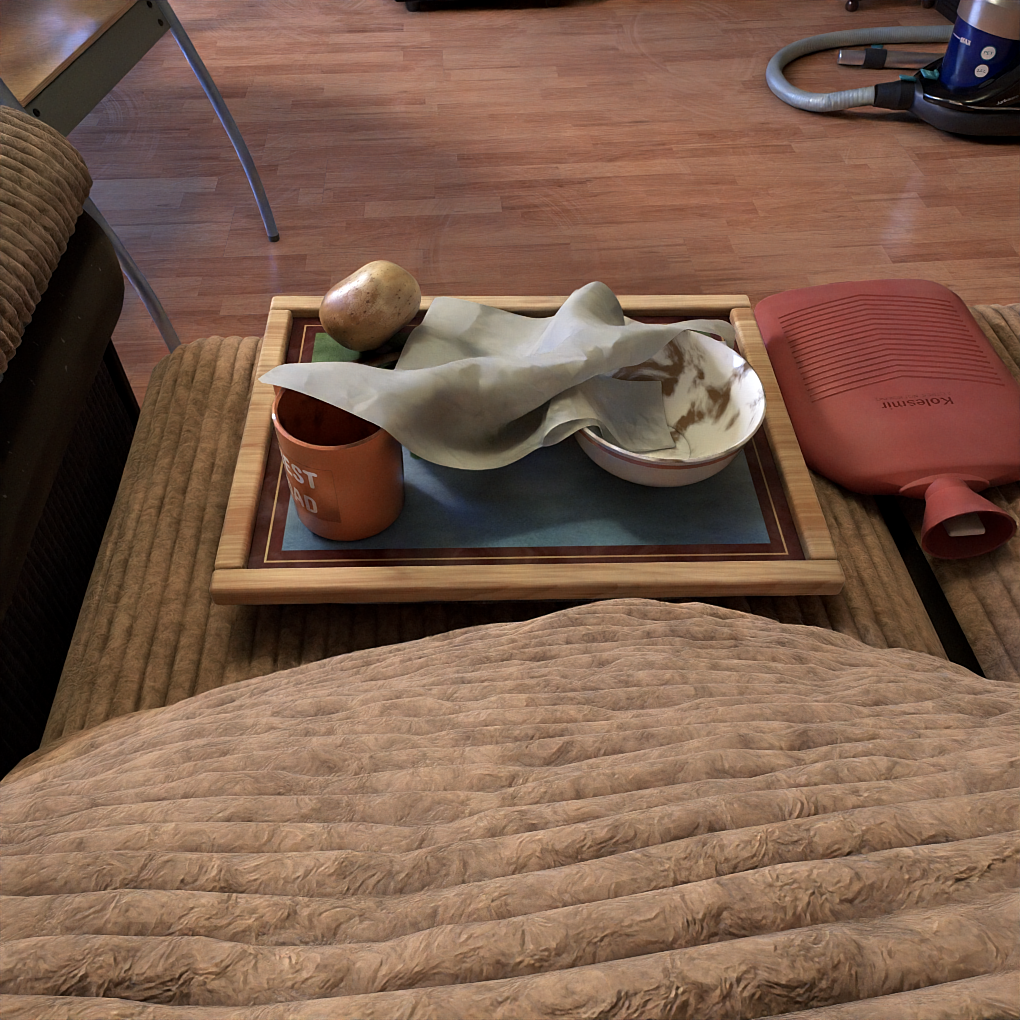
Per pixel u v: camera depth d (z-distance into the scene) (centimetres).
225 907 17.2
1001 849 16.0
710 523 66.4
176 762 27.0
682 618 42.7
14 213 67.2
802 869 15.9
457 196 193.9
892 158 203.0
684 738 25.0
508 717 28.5
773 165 201.6
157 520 71.7
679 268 175.1
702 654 36.2
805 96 215.7
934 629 67.5
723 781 20.7
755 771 21.7
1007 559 68.4
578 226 185.6
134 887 18.5
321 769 25.1
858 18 256.2
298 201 192.8
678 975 14.2
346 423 66.1
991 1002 13.1
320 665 45.7
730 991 14.0
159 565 68.4
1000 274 172.5
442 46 246.6
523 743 25.5
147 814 22.1
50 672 72.9
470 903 17.0
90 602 68.4
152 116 219.1
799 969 14.1
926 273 173.1
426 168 202.1
